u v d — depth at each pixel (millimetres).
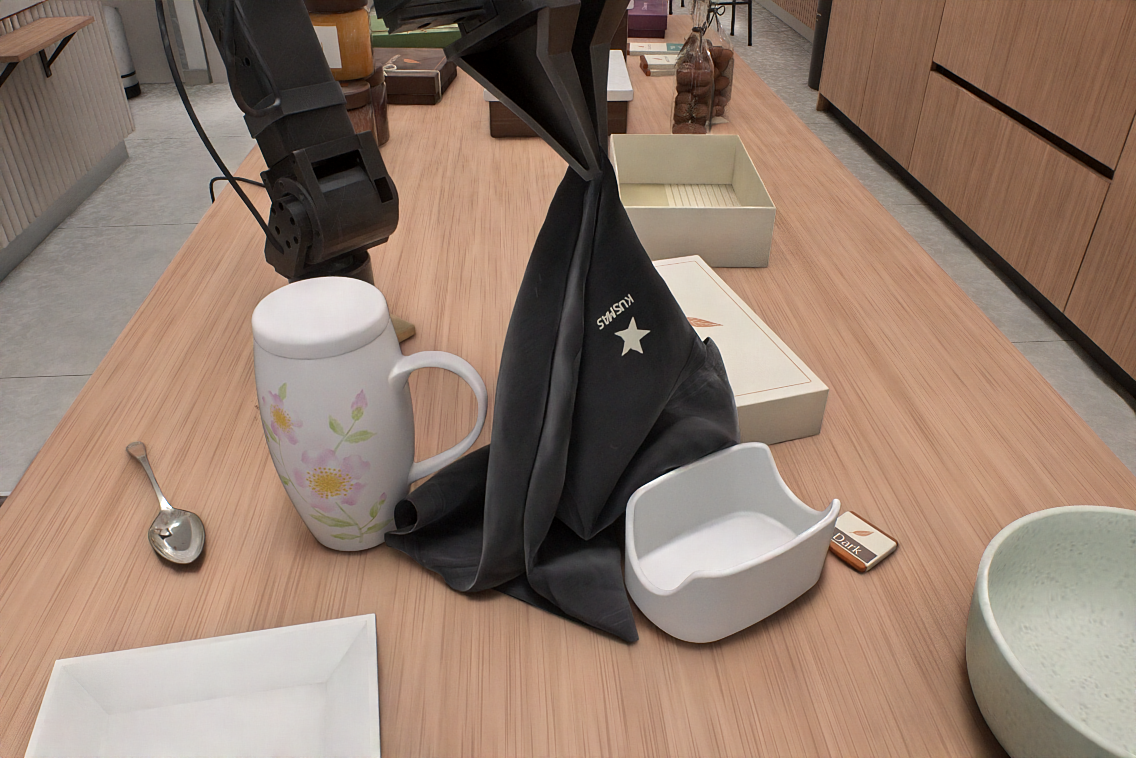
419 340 653
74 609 433
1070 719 307
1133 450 1801
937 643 416
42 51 2608
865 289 720
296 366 392
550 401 421
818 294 713
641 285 404
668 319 417
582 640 419
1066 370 2059
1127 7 1840
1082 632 410
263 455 538
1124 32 1854
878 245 792
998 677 339
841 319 679
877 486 513
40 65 2620
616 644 417
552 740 374
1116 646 403
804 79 4242
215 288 723
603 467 425
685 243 741
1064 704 378
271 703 384
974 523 486
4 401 1955
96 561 462
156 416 572
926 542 474
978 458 534
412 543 454
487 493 435
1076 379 2026
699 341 439
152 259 2569
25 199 2512
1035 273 2233
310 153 538
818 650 413
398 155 995
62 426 563
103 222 2802
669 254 747
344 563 461
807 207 866
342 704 378
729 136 881
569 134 388
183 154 3347
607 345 409
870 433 556
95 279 2462
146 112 3820
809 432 550
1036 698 318
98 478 519
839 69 3518
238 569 457
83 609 434
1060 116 2097
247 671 392
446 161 977
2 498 1678
